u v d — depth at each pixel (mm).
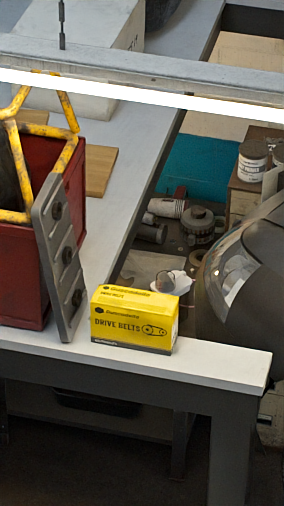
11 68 4290
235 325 3775
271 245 3823
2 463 6252
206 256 4076
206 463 6269
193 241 6038
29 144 3733
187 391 3542
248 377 3480
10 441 6352
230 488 3729
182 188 6319
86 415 6242
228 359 3527
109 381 3587
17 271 3492
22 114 4217
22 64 3023
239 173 5550
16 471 6217
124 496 6118
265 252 3797
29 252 3445
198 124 6162
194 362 3517
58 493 6126
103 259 3815
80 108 4308
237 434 3604
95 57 2994
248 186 5532
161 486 6164
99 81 4231
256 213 4213
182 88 2963
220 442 3636
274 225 4001
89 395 6330
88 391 3626
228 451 3649
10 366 3640
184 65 2975
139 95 2982
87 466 6245
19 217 3390
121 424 6204
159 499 6108
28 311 3564
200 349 3553
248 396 3503
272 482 6191
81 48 3020
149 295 3507
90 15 4315
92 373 3584
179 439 6043
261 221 4027
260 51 5877
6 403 6195
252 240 3882
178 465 6140
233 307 3779
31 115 4214
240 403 3523
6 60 3027
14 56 3016
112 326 3517
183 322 5734
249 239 3897
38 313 3548
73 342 3566
